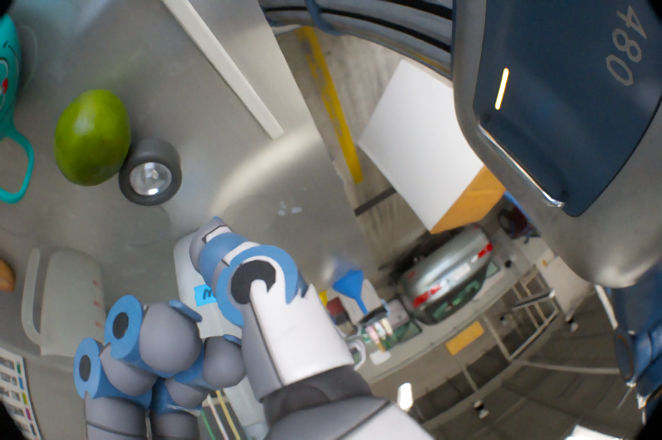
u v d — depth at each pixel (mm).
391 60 1226
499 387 6704
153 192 180
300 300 62
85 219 182
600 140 73
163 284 339
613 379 1531
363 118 1490
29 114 73
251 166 265
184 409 62
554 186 127
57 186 136
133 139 168
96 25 78
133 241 247
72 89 98
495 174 208
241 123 220
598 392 1741
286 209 349
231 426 349
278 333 53
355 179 1932
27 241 128
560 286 7490
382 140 1444
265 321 56
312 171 316
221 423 332
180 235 284
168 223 260
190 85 166
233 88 182
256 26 155
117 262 252
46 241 153
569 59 69
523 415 3724
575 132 91
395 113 1339
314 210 382
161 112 168
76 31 68
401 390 5331
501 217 6530
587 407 1692
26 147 71
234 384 70
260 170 275
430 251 5083
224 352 72
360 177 1942
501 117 152
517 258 8926
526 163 148
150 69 135
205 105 187
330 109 1332
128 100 141
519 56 104
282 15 521
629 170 57
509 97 133
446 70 237
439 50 224
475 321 8067
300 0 399
